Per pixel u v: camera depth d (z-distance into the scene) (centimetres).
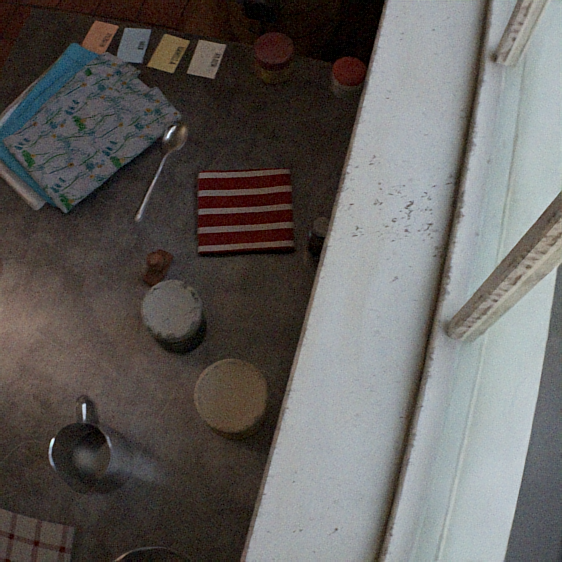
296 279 123.4
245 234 124.9
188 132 131.7
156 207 127.3
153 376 118.5
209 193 126.6
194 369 118.8
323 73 135.4
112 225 126.3
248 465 114.3
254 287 123.0
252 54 136.7
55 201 124.2
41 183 124.2
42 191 125.3
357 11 192.3
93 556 109.7
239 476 113.8
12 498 112.2
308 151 130.5
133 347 119.9
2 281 123.2
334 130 131.8
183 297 110.5
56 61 135.2
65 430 104.6
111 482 106.3
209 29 190.3
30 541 110.1
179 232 125.9
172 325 109.3
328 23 172.8
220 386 105.1
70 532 110.7
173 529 111.2
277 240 124.2
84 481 112.9
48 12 140.4
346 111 133.0
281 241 124.1
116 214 126.9
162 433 115.7
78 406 104.9
